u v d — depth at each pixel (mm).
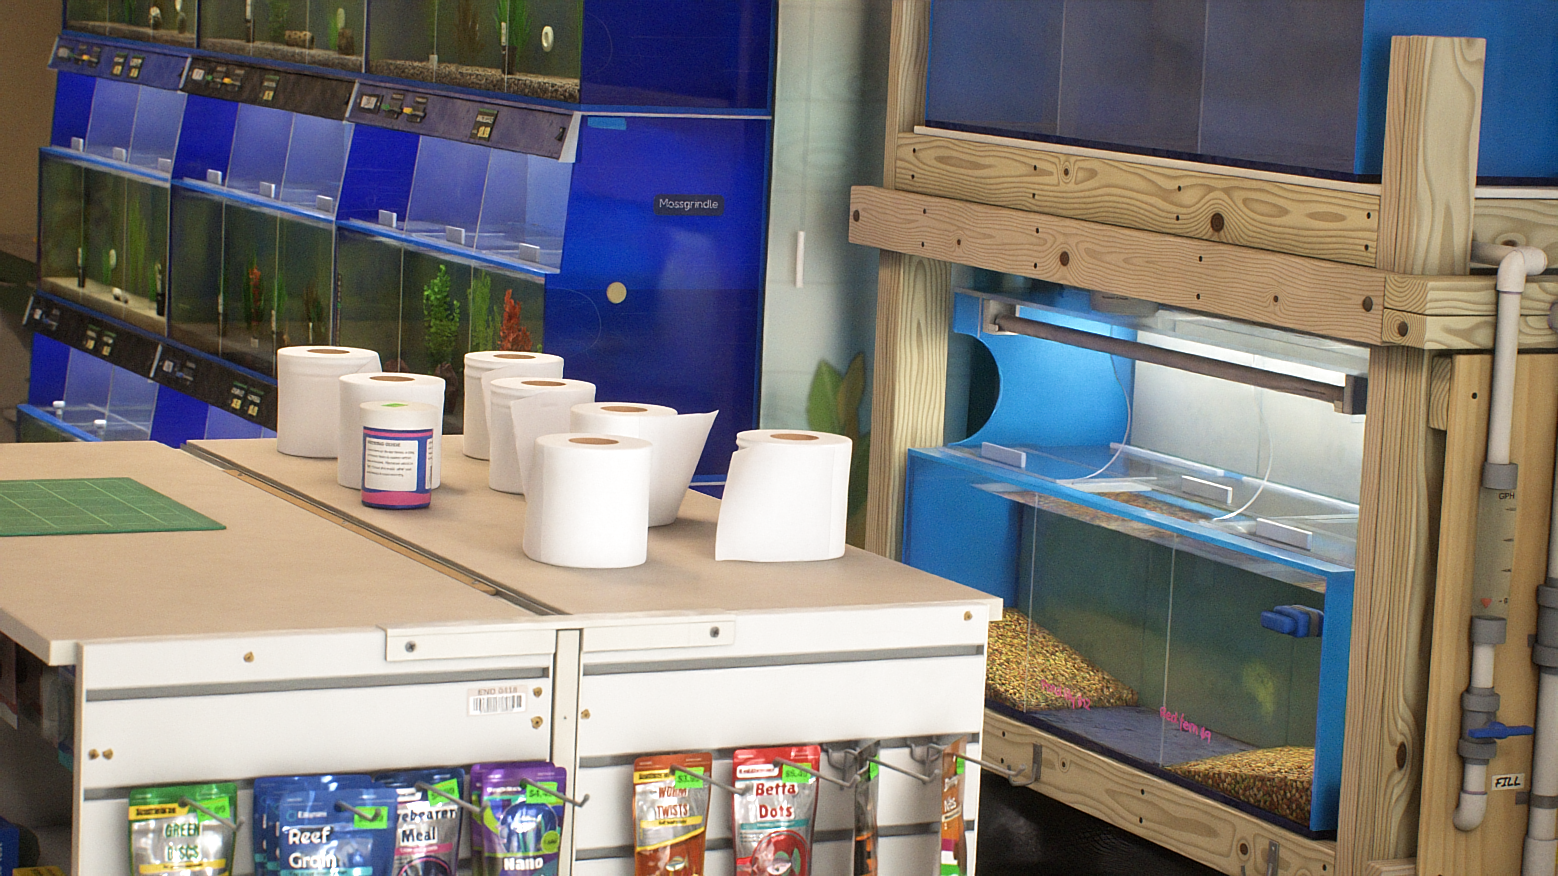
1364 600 4568
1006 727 5362
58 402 8201
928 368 5666
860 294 5940
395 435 3436
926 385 5669
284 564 3123
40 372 8347
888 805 3076
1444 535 4438
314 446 3762
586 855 2968
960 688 3092
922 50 5627
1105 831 5680
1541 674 4518
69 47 8164
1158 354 5148
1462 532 4449
